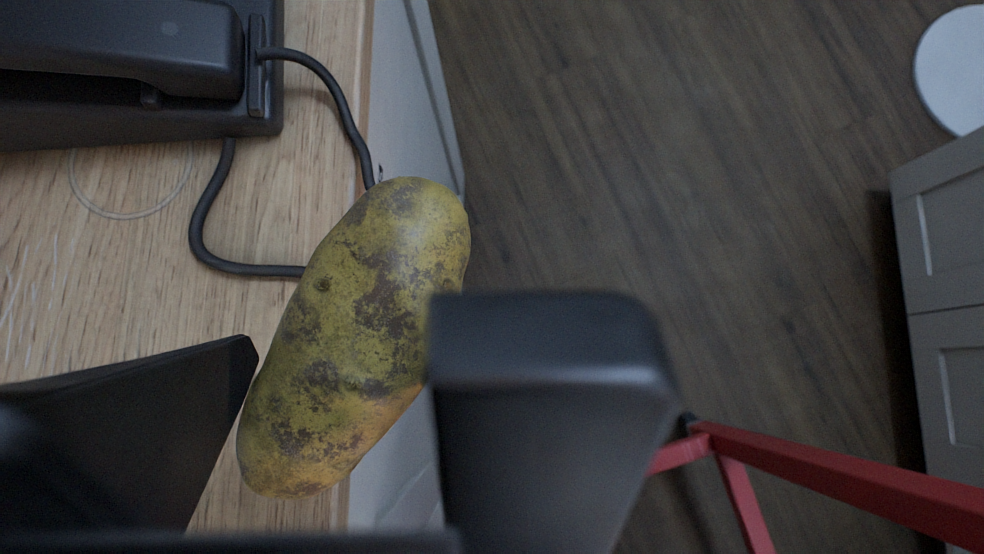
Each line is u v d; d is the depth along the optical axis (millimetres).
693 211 1251
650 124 1290
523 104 1301
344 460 147
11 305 311
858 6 1342
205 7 280
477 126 1292
